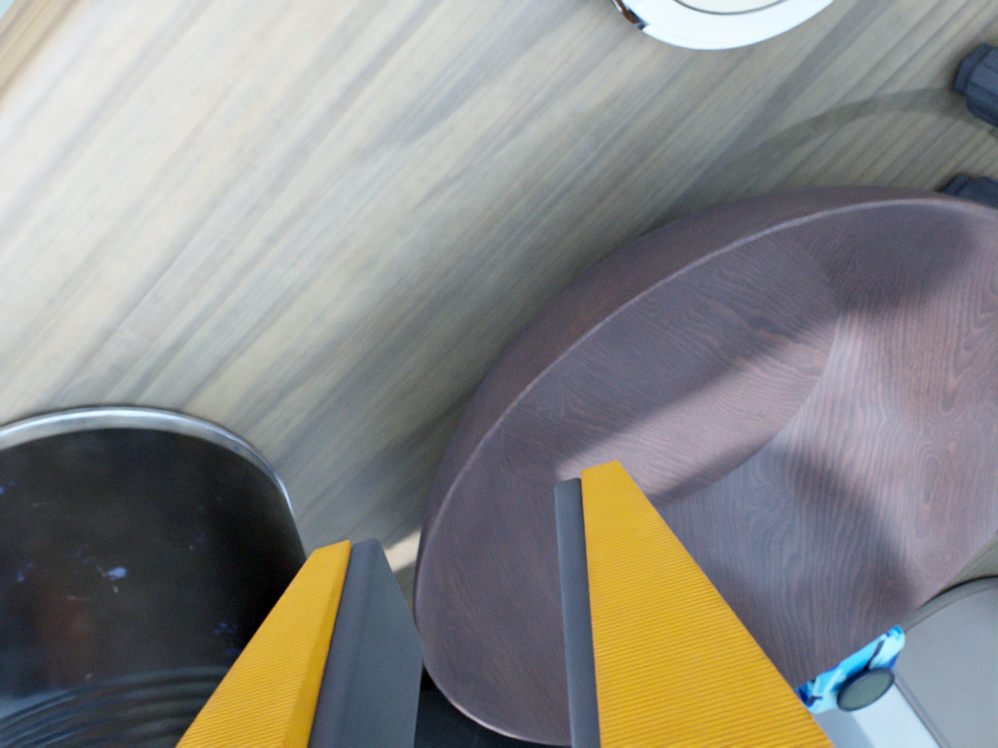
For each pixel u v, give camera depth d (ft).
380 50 0.823
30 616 0.781
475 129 0.889
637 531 0.239
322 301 0.937
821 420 1.217
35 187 0.797
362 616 0.253
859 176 1.056
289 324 0.939
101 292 0.864
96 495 0.855
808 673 1.225
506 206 0.942
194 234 0.861
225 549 0.864
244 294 0.907
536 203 0.951
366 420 1.031
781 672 1.227
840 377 1.191
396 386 1.019
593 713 0.201
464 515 1.052
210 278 0.888
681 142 0.963
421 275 0.955
